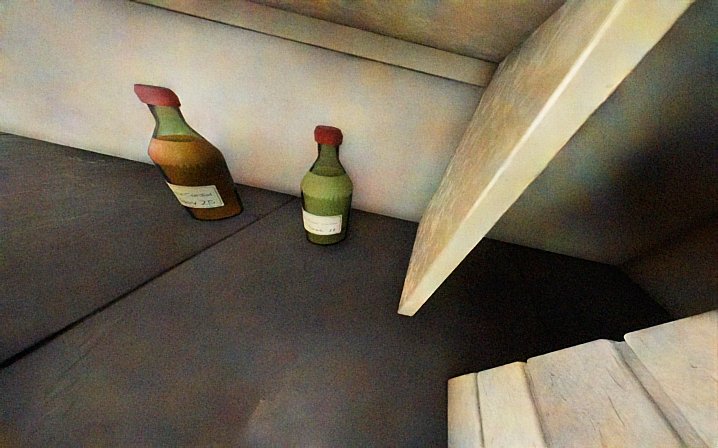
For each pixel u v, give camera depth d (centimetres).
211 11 26.1
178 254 28.6
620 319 35.7
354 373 20.8
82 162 42.8
